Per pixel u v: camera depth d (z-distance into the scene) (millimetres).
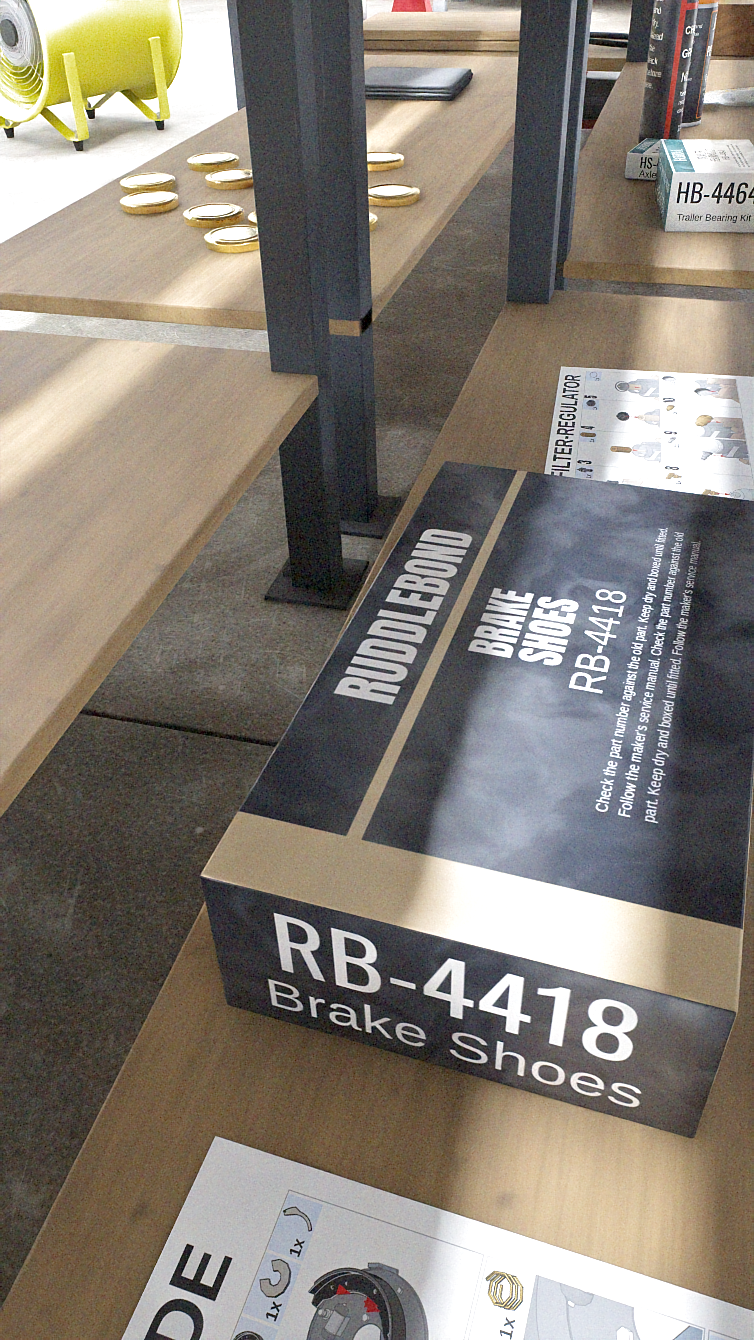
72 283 1024
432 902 323
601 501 515
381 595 456
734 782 361
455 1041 346
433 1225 319
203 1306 303
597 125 1520
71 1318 302
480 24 2233
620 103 1640
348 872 333
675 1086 322
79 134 2393
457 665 416
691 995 295
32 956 661
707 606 443
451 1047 349
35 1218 534
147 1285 307
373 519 1067
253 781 780
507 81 1812
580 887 326
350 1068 361
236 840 345
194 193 1278
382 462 1175
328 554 941
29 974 651
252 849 342
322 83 814
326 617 943
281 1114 348
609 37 2274
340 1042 369
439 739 382
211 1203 326
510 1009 325
